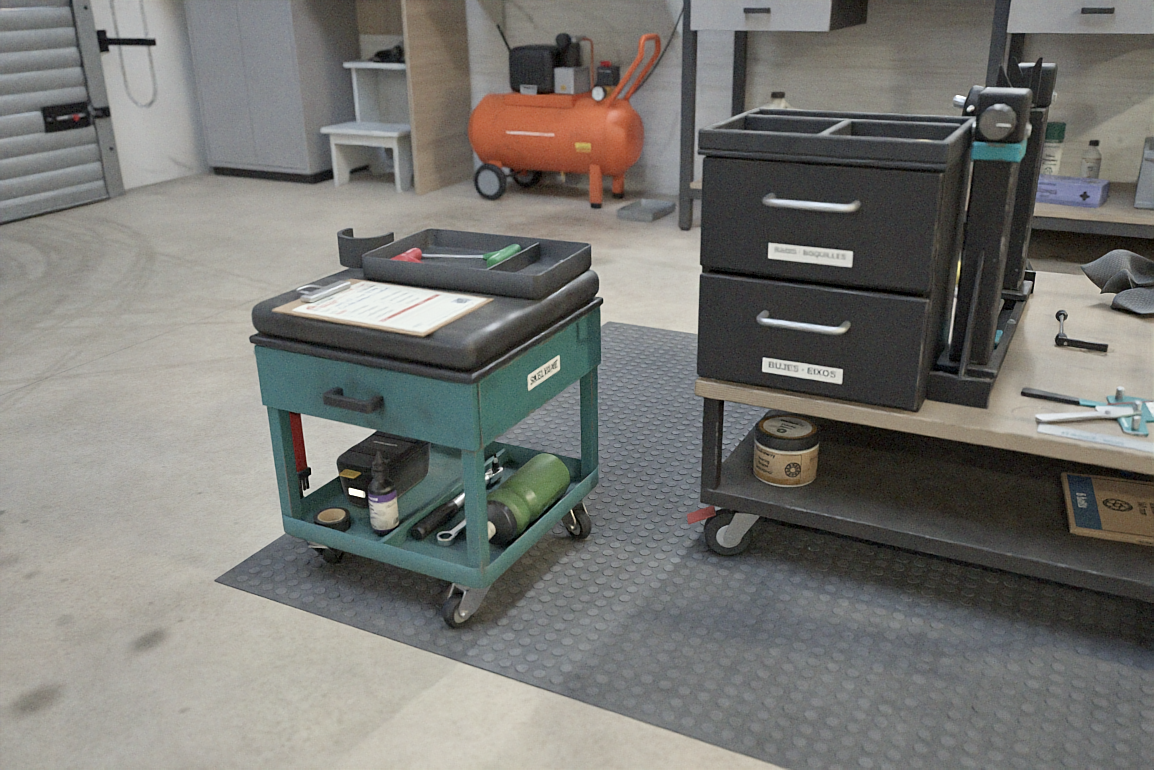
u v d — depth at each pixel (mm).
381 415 1370
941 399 1401
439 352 1283
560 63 3962
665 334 2602
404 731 1264
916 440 1703
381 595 1536
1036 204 3138
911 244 1286
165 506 1812
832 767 1188
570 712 1291
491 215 3914
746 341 1435
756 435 1567
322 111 4519
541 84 3945
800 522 1504
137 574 1608
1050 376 1484
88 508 1811
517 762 1211
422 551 1493
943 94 3621
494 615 1483
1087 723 1250
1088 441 1282
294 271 3229
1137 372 1492
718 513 1599
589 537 1679
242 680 1361
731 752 1220
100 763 1222
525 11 4252
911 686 1318
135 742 1255
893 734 1239
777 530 1690
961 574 1559
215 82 4583
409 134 4312
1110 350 1577
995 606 1480
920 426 1360
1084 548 1382
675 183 4202
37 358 2532
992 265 1378
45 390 2334
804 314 1382
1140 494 1500
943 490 1540
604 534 1687
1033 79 1500
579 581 1561
